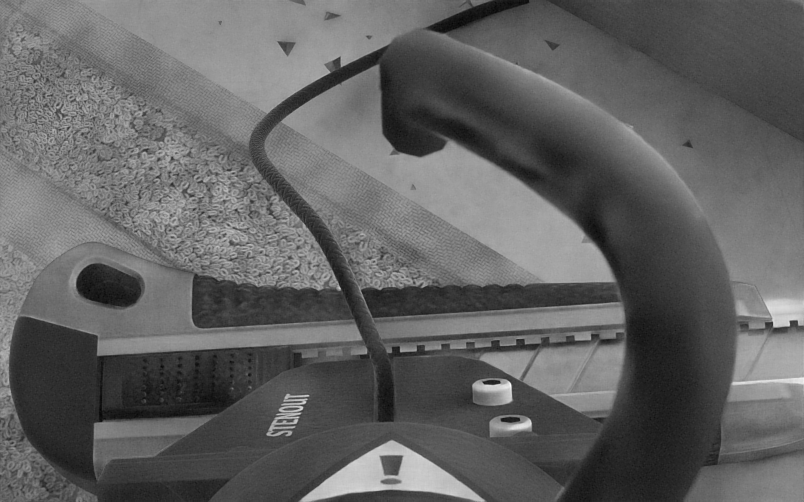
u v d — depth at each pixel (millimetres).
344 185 369
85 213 372
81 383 334
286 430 264
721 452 325
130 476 223
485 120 106
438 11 388
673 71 376
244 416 273
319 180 370
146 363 331
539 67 380
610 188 96
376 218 365
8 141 382
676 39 363
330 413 272
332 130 379
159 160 376
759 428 318
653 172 96
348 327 333
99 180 375
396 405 274
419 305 334
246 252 365
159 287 341
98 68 387
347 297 301
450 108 110
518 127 103
